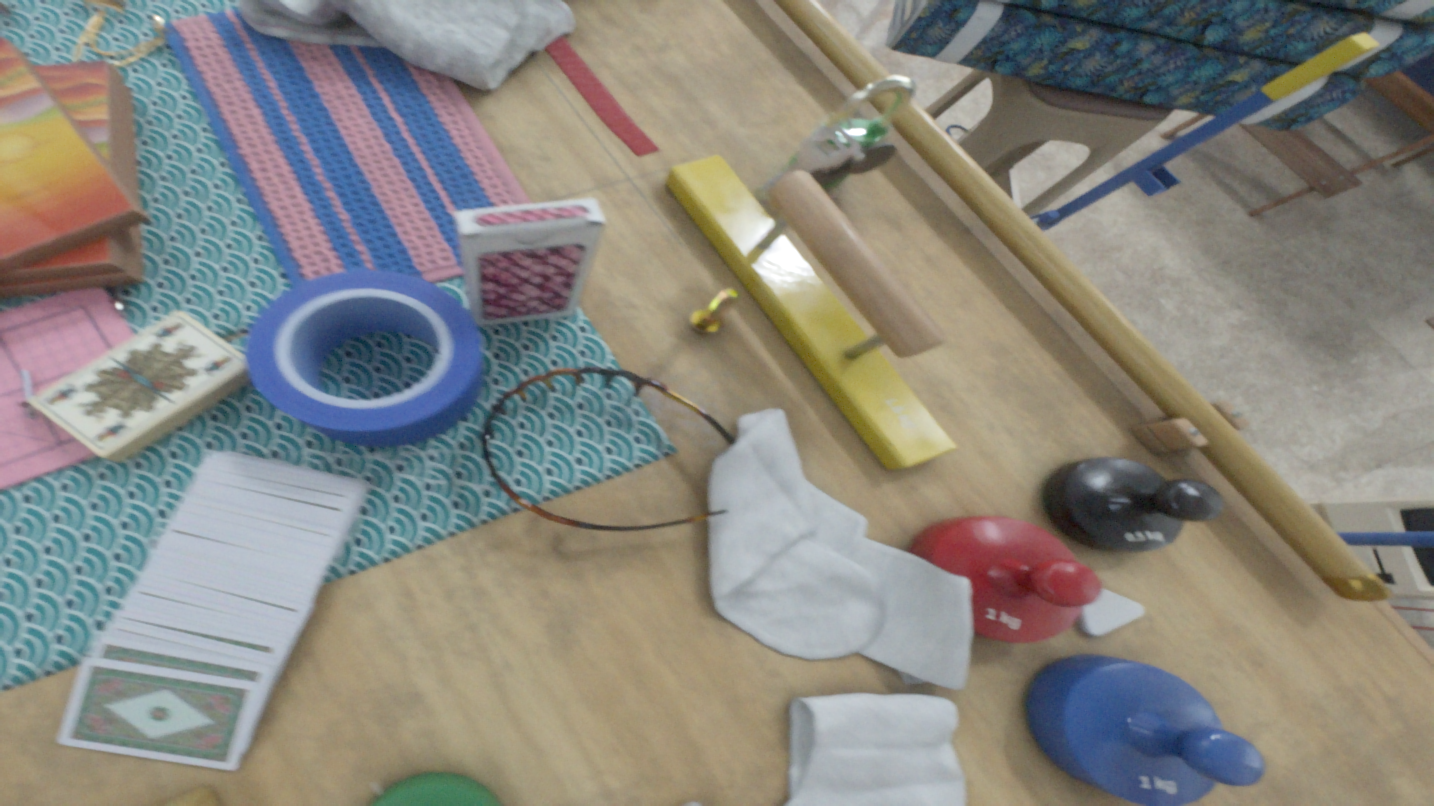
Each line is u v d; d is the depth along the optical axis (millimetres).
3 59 286
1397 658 283
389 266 303
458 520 269
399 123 330
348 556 261
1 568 249
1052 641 273
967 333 320
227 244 302
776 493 269
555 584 264
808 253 328
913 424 283
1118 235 1363
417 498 271
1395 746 270
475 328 249
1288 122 827
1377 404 1275
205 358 264
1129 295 1314
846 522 266
